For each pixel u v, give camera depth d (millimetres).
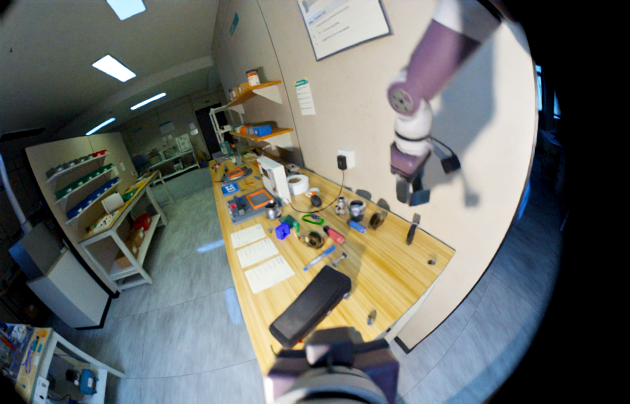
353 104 634
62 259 1118
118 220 1665
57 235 1262
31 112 1127
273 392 77
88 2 476
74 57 995
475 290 598
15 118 872
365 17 344
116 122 5069
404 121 204
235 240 785
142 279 1787
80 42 857
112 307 1507
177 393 691
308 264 544
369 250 519
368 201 748
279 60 988
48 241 1032
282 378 81
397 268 416
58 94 1368
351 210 644
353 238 593
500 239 184
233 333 1146
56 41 587
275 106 1369
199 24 1735
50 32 439
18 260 667
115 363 852
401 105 190
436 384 295
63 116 2058
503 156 157
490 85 130
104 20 808
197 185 4774
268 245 700
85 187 1801
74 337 1015
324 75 707
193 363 931
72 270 1201
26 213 1722
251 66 1446
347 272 481
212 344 1077
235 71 1961
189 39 2076
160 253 2369
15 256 644
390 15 273
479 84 158
